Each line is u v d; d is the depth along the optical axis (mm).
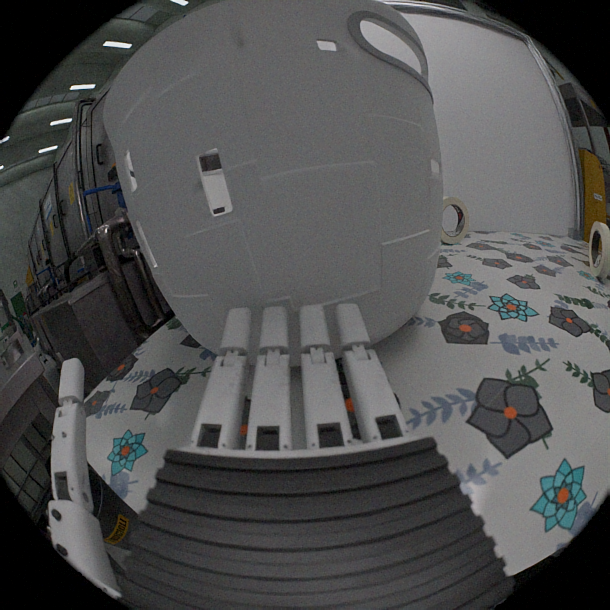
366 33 334
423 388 164
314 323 119
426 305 272
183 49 54
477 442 108
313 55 69
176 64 61
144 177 106
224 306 144
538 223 486
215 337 170
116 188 758
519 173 439
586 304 163
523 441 90
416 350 206
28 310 2985
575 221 395
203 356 266
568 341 137
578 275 230
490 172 481
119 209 808
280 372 94
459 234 481
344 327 118
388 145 105
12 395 110
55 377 1330
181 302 159
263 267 126
